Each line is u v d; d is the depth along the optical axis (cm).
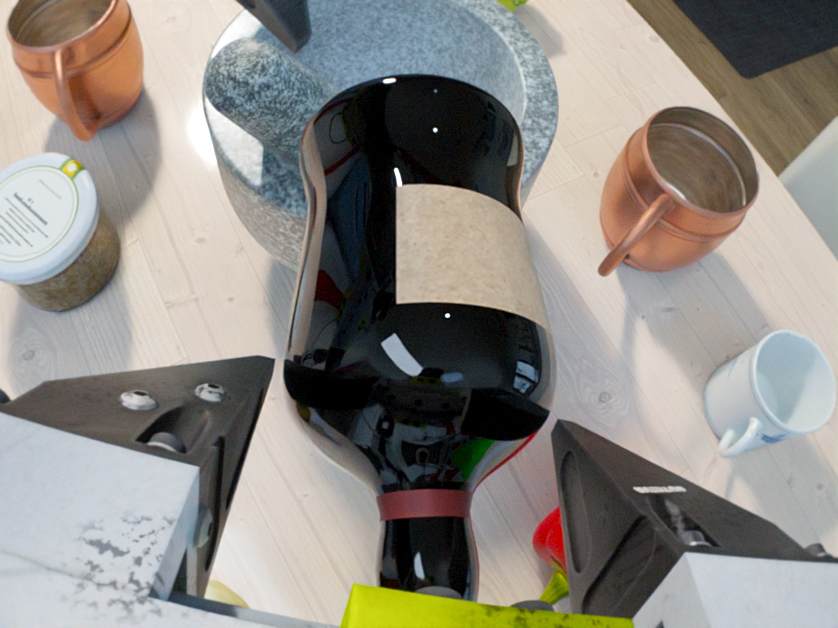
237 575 32.8
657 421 38.4
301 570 33.2
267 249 32.2
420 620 5.2
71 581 5.5
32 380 35.4
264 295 39.0
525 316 12.5
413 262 12.2
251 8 11.9
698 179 41.0
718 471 37.5
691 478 37.2
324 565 33.5
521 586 34.0
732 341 41.1
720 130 36.6
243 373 12.3
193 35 46.5
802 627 7.2
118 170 41.3
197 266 39.3
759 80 157.0
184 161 42.0
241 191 28.3
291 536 33.9
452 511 12.3
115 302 37.8
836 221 47.6
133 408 9.0
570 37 50.2
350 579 33.3
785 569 8.2
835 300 43.4
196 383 10.9
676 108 35.7
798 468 38.1
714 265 43.2
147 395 9.3
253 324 38.2
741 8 167.8
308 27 11.8
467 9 32.4
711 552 8.6
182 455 8.0
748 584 7.8
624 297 41.4
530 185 29.9
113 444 7.7
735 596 7.5
